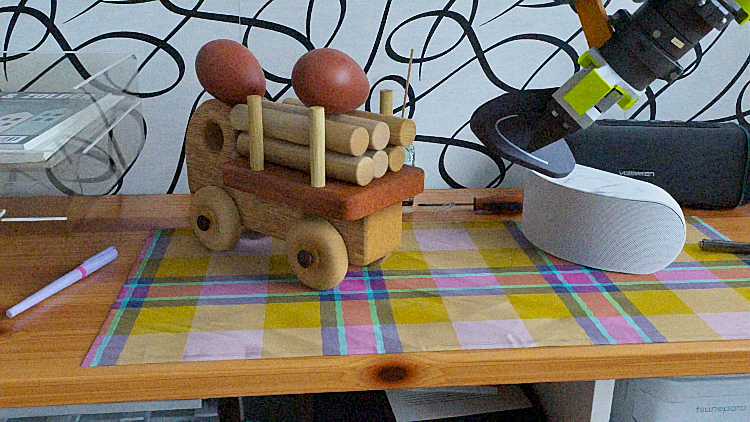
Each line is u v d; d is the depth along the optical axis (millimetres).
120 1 903
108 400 556
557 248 764
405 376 576
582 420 660
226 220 737
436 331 615
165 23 917
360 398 775
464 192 980
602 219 721
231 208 738
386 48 956
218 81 696
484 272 731
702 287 706
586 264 745
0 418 747
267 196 665
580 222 736
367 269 734
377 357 576
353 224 651
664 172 901
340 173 634
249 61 702
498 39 967
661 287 704
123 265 738
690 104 1025
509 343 597
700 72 1011
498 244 803
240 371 560
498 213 902
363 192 620
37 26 903
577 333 616
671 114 1027
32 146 621
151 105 949
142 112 951
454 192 979
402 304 662
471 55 970
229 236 743
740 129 904
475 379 584
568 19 967
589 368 591
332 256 653
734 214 910
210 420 822
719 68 1012
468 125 1003
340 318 635
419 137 1001
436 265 746
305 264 663
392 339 602
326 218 670
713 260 769
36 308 648
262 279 709
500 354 583
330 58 635
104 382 551
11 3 891
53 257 755
